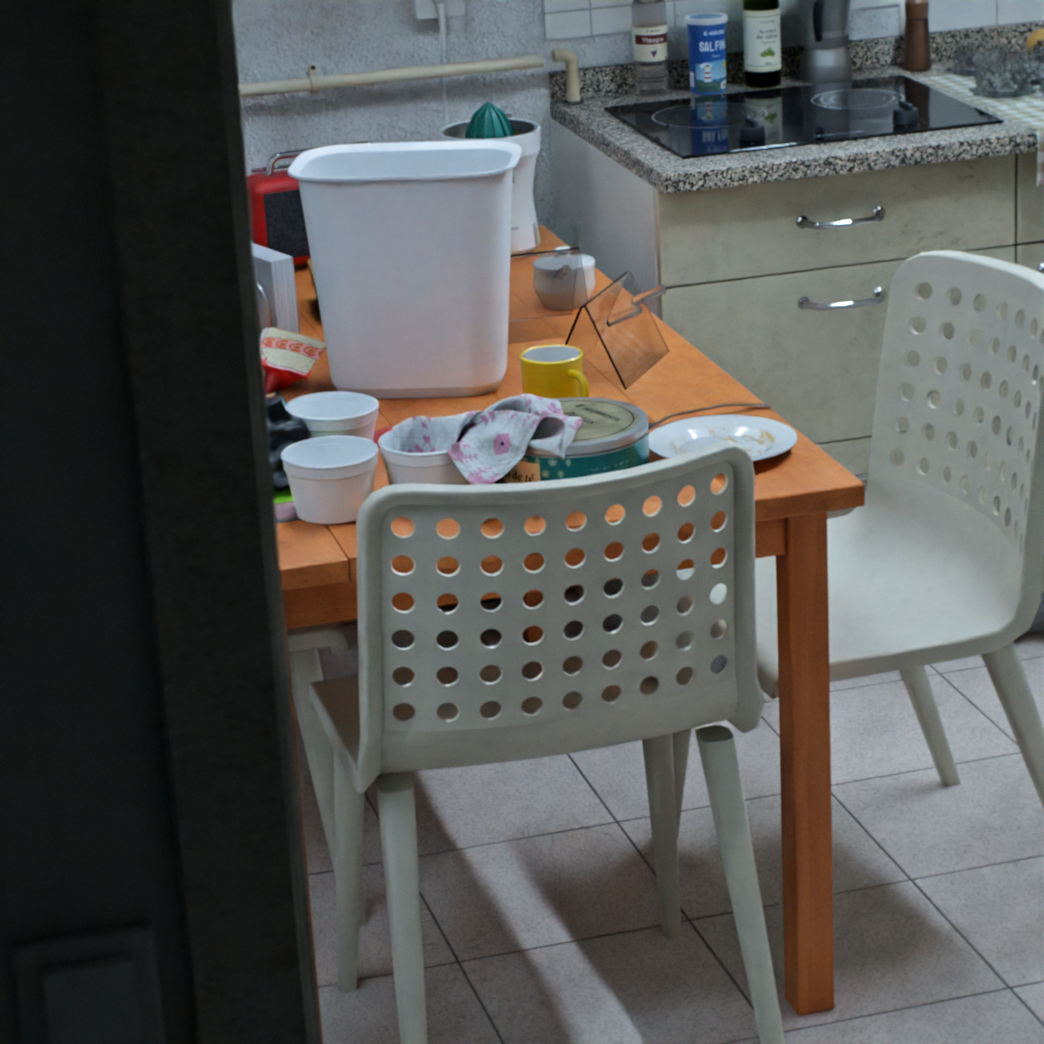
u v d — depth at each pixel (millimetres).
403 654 3333
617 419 3509
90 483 1558
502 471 3422
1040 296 3847
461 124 4595
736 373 4538
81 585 1576
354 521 3448
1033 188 4575
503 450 3443
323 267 3834
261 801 1635
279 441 3549
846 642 3763
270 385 3922
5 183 1493
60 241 1511
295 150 4513
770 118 4664
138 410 1541
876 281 4553
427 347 3856
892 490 4147
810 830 3661
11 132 1485
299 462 3492
